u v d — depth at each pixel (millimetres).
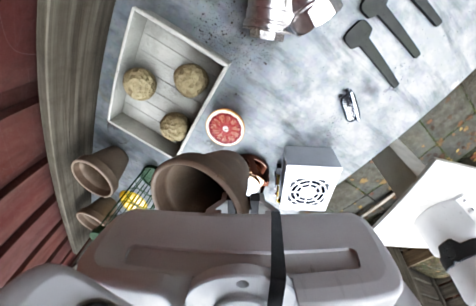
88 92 317
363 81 280
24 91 220
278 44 268
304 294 78
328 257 102
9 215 268
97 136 419
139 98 290
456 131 1091
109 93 347
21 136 236
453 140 1133
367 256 97
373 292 76
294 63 281
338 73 280
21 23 155
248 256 104
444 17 204
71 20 197
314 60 274
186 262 98
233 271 78
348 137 342
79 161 334
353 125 327
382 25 230
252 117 344
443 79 253
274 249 93
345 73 278
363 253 100
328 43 257
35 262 419
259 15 198
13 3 134
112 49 295
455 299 1185
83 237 688
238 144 383
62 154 331
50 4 158
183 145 345
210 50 268
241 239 114
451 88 258
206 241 111
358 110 301
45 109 243
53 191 392
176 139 331
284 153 368
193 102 335
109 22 265
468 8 188
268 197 465
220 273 78
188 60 292
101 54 293
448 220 345
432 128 1111
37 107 244
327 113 321
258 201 173
